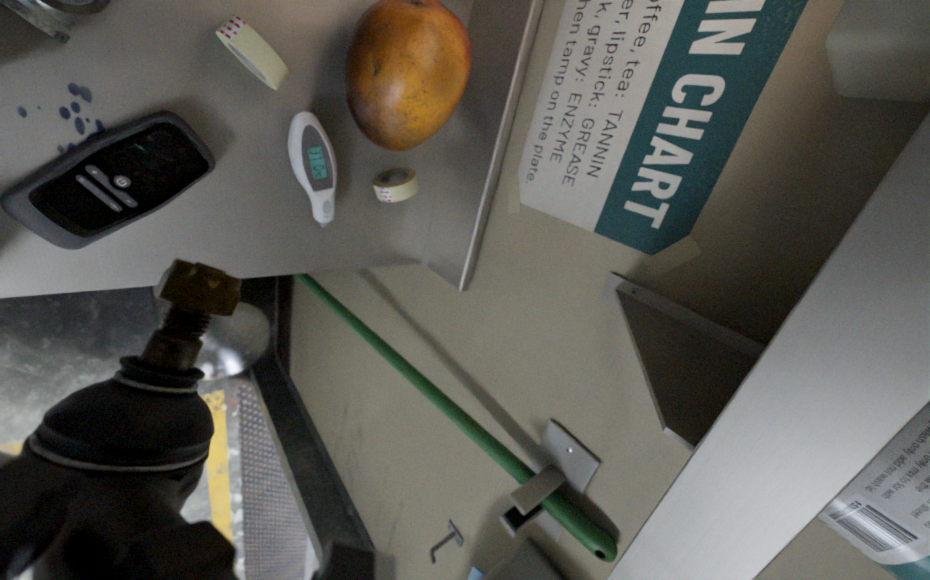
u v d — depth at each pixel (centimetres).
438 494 66.1
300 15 33.7
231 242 38.7
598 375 39.0
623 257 35.6
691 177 30.4
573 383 41.5
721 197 29.1
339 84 38.4
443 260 53.3
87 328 105.3
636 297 34.7
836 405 11.8
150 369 9.8
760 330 28.1
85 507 7.0
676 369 23.7
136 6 27.2
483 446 47.3
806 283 25.8
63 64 26.3
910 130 21.6
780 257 26.7
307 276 76.6
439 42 31.5
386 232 50.7
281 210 40.5
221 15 30.4
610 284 36.5
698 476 15.2
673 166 31.3
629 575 18.1
